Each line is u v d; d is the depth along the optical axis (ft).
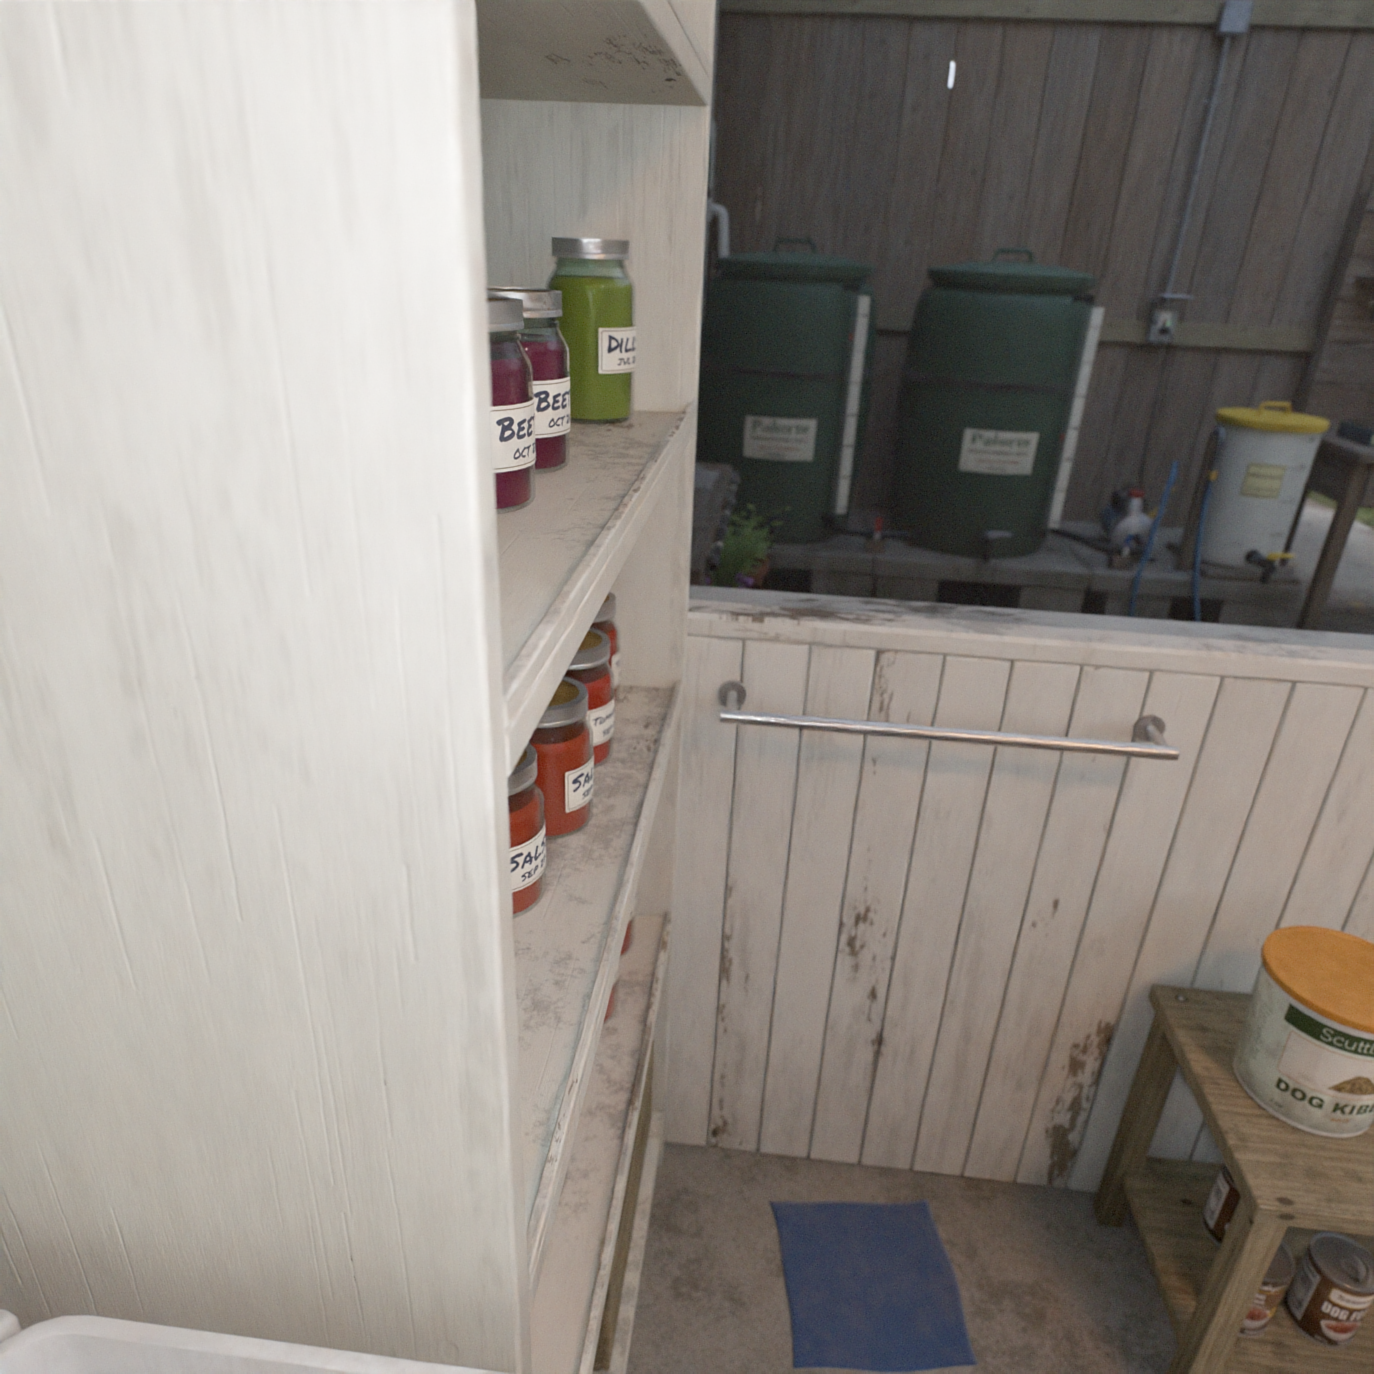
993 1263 4.538
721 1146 5.024
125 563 1.046
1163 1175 4.559
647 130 3.001
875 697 3.871
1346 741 3.755
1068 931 4.243
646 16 1.780
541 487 2.286
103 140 0.871
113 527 1.030
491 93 2.877
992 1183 4.928
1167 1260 4.172
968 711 3.855
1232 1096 3.715
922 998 4.482
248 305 0.918
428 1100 1.346
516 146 3.057
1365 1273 3.785
